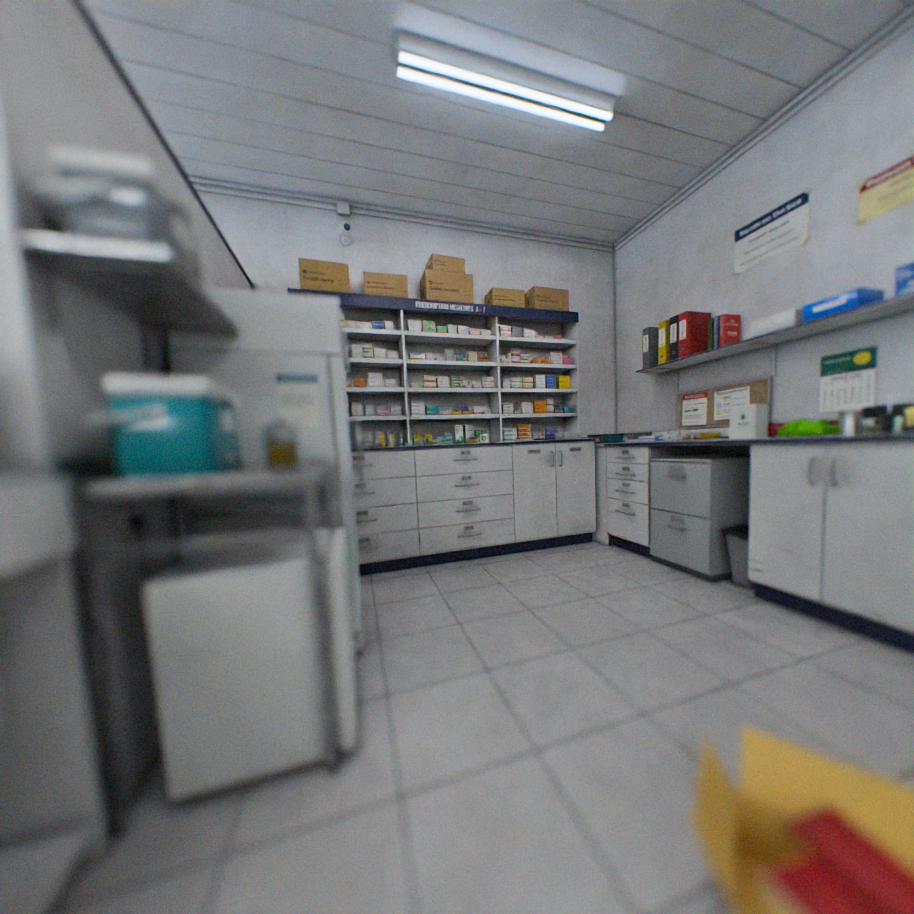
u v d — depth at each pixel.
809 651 1.474
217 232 1.979
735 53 1.813
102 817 0.826
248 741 0.966
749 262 2.377
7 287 0.729
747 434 2.108
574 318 3.172
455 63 1.758
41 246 0.755
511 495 2.872
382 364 2.804
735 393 2.510
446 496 2.705
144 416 0.849
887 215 1.768
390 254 2.898
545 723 1.158
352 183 2.578
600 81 1.924
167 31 1.613
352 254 2.811
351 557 1.511
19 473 0.681
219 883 0.763
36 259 0.790
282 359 1.384
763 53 1.819
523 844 0.811
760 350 2.352
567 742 1.081
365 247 2.837
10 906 0.659
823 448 1.615
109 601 0.942
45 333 0.800
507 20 1.628
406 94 1.948
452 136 2.225
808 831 0.598
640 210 3.029
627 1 1.577
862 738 1.049
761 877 0.719
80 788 0.799
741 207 2.404
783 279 2.203
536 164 2.478
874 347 1.839
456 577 2.482
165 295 1.006
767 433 2.077
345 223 2.610
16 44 0.777
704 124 2.219
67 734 0.785
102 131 1.048
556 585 2.267
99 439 0.947
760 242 2.307
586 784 0.946
